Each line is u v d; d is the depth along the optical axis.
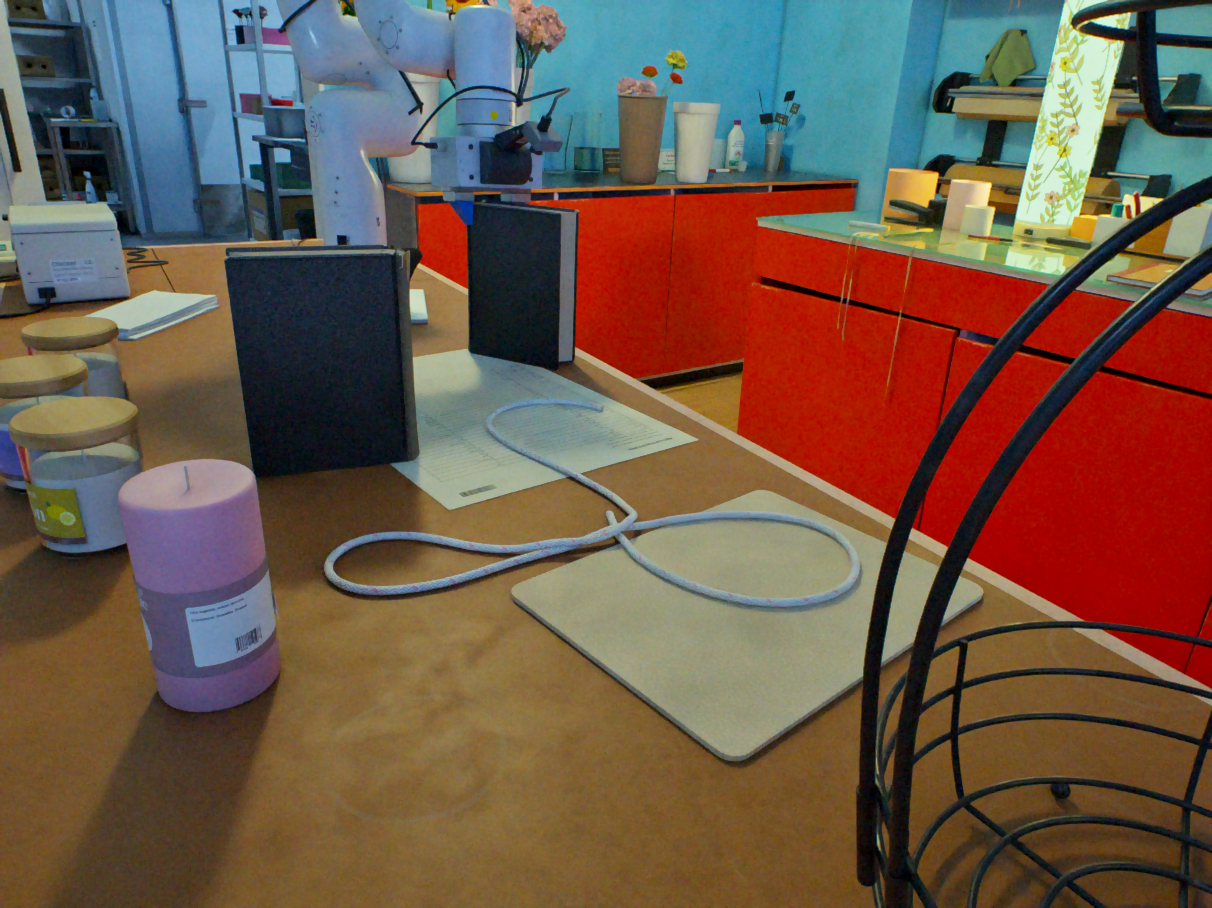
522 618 0.581
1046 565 1.950
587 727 0.484
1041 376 1.871
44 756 0.447
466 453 0.836
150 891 0.376
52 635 0.542
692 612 0.589
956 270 1.987
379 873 0.389
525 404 0.965
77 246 1.285
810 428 2.462
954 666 0.552
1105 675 0.442
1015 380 1.922
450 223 2.975
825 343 2.353
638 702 0.506
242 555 0.461
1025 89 3.460
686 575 0.634
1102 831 0.430
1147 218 0.235
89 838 0.400
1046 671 0.442
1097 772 0.468
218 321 1.249
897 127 3.930
